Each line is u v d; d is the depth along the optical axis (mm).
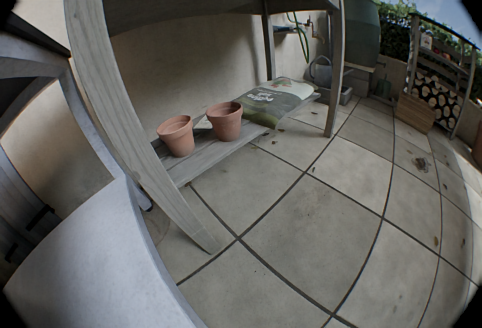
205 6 349
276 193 598
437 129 704
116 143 147
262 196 597
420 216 324
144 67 505
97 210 332
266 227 496
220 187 661
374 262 299
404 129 782
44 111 249
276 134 908
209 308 302
